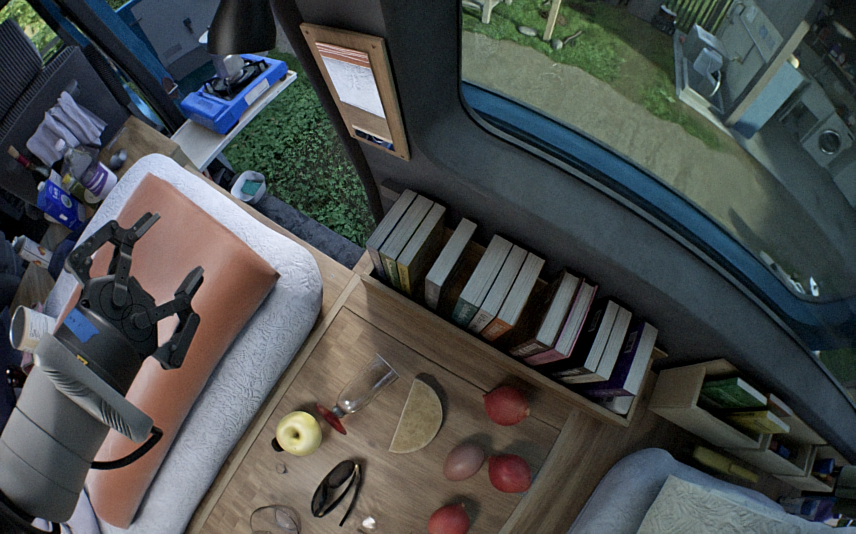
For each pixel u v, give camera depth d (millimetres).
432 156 404
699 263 353
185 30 1432
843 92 1333
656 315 406
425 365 586
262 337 494
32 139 487
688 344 411
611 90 2273
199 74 1779
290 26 249
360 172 554
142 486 339
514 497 488
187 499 402
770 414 287
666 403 450
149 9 1134
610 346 403
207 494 481
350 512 484
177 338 244
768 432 311
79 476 105
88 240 173
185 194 589
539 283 532
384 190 558
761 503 309
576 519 435
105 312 178
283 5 224
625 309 420
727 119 2123
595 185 394
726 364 356
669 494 286
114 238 203
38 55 363
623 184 413
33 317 384
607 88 2278
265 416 550
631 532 338
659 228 387
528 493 489
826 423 231
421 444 508
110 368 154
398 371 583
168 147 791
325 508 486
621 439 513
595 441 517
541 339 402
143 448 183
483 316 451
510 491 443
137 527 335
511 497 488
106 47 599
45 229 1292
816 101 1658
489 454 522
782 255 1685
